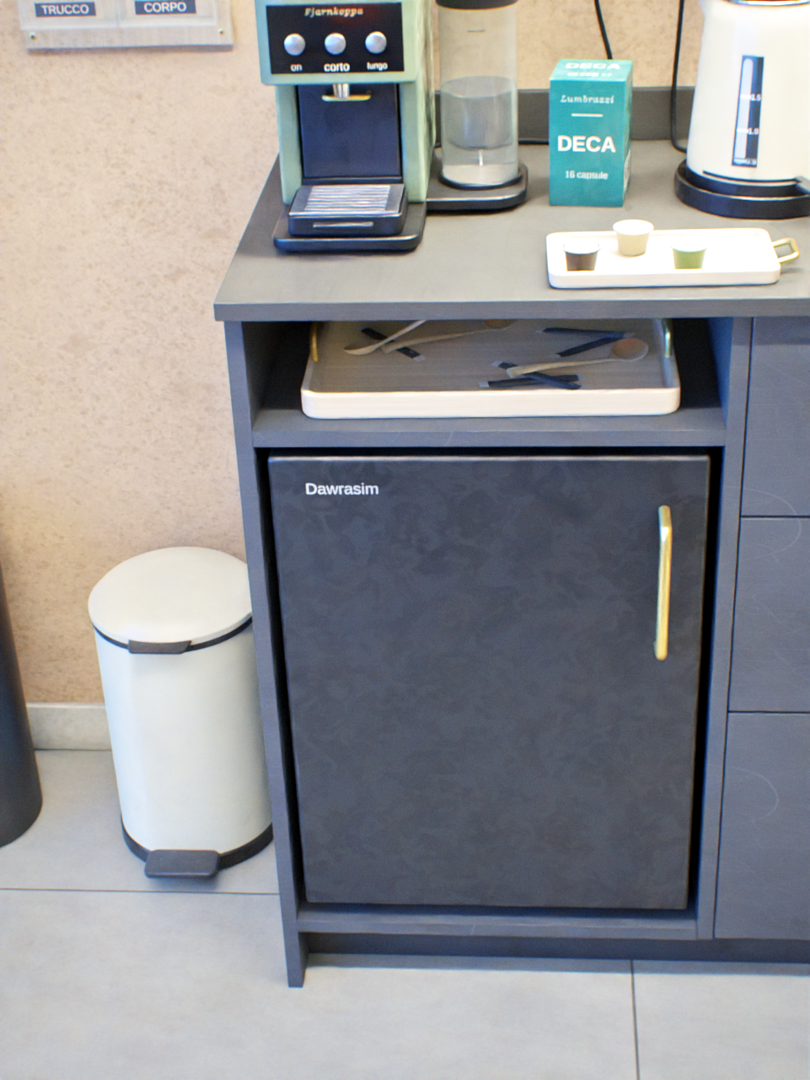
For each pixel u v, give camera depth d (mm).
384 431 1744
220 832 2297
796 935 2031
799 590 1801
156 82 2071
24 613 2463
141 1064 2033
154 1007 2111
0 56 2069
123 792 2317
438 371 1848
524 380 1805
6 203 2161
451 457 1759
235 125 2090
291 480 1782
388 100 1771
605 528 1783
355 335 1939
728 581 1802
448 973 2141
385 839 2007
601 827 1975
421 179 1811
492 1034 2052
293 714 1928
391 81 1689
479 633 1858
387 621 1859
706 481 1749
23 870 2339
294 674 1901
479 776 1952
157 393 2276
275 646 1910
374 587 1839
